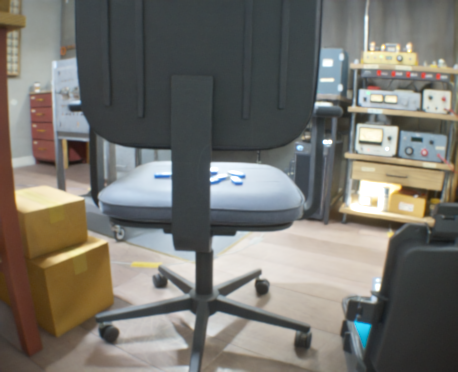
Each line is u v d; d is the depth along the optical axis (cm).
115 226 159.9
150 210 69.4
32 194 104.5
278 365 84.6
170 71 56.2
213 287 100.8
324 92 210.4
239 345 92.8
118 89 57.3
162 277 121.6
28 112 356.5
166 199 70.1
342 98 190.8
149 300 114.6
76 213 100.2
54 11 360.0
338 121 241.4
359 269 140.0
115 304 110.7
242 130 59.1
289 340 95.0
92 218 196.3
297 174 201.9
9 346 83.8
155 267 139.2
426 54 196.3
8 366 76.2
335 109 73.5
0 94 67.9
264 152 274.9
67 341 89.5
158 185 77.4
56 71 159.8
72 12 357.6
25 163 361.5
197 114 56.4
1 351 81.2
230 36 54.1
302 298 118.1
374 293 59.4
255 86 56.6
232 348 91.5
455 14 187.1
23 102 349.0
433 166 165.7
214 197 70.4
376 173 181.9
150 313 92.1
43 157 356.0
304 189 201.4
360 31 214.8
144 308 91.7
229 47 54.7
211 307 93.9
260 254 155.2
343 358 86.3
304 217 86.5
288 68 55.5
